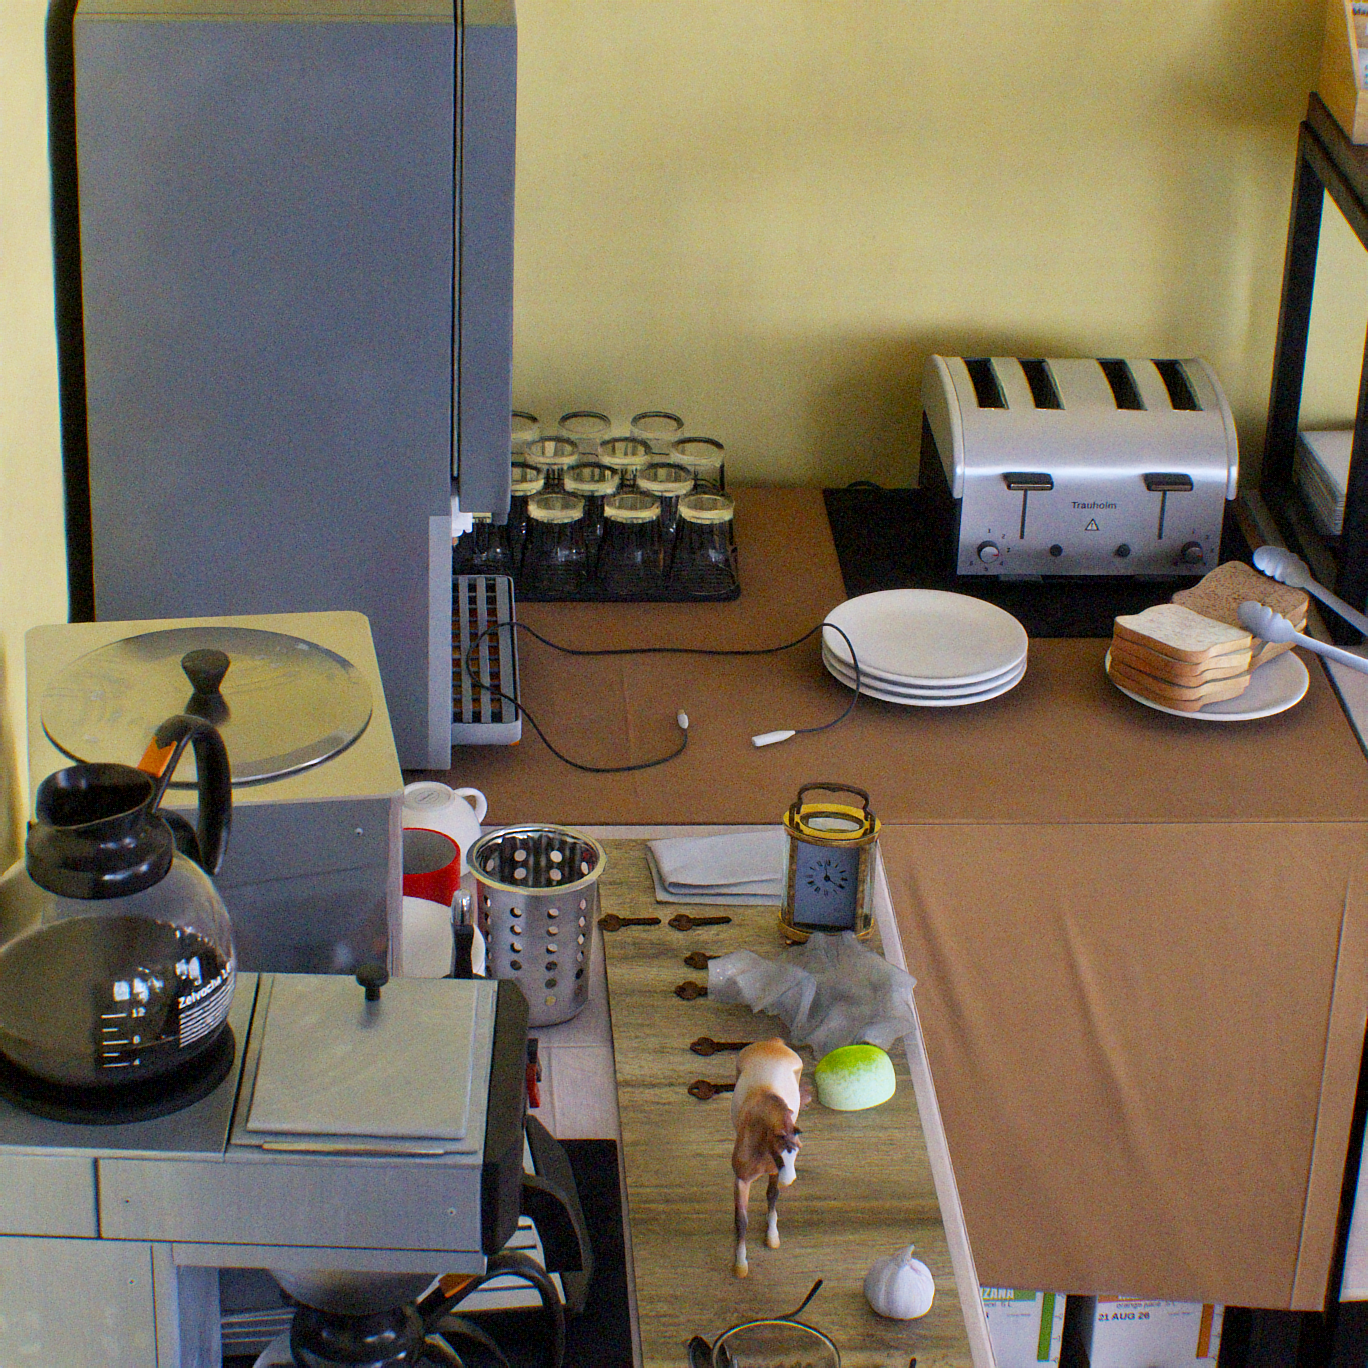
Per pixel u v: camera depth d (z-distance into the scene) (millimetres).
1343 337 3941
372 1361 2250
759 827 3271
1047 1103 3441
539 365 3885
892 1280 2611
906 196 3829
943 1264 2693
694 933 3099
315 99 3018
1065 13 3750
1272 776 3392
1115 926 3357
